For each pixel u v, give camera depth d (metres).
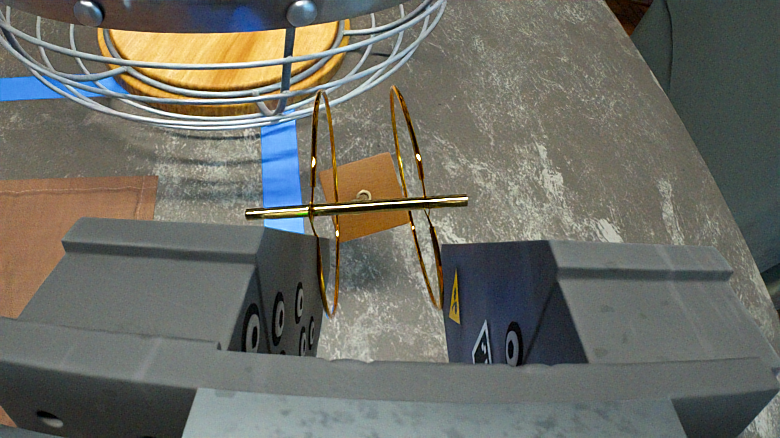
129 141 0.265
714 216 0.333
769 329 0.287
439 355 0.236
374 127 0.306
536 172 0.315
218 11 0.156
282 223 0.257
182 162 0.265
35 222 0.226
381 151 0.297
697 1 0.600
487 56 0.371
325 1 0.168
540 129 0.338
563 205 0.304
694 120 0.609
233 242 0.054
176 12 0.152
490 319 0.082
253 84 0.282
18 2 0.149
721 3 0.551
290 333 0.078
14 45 0.197
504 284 0.075
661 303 0.051
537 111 0.348
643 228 0.309
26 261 0.215
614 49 0.423
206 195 0.257
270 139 0.285
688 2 0.620
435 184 0.292
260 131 0.287
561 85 0.372
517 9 0.421
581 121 0.354
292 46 0.186
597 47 0.417
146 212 0.243
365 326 0.236
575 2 0.455
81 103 0.211
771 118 0.478
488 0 0.418
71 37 0.273
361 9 0.181
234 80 0.280
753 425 0.246
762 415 0.251
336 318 0.236
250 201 0.260
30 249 0.218
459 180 0.297
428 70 0.347
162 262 0.053
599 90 0.381
